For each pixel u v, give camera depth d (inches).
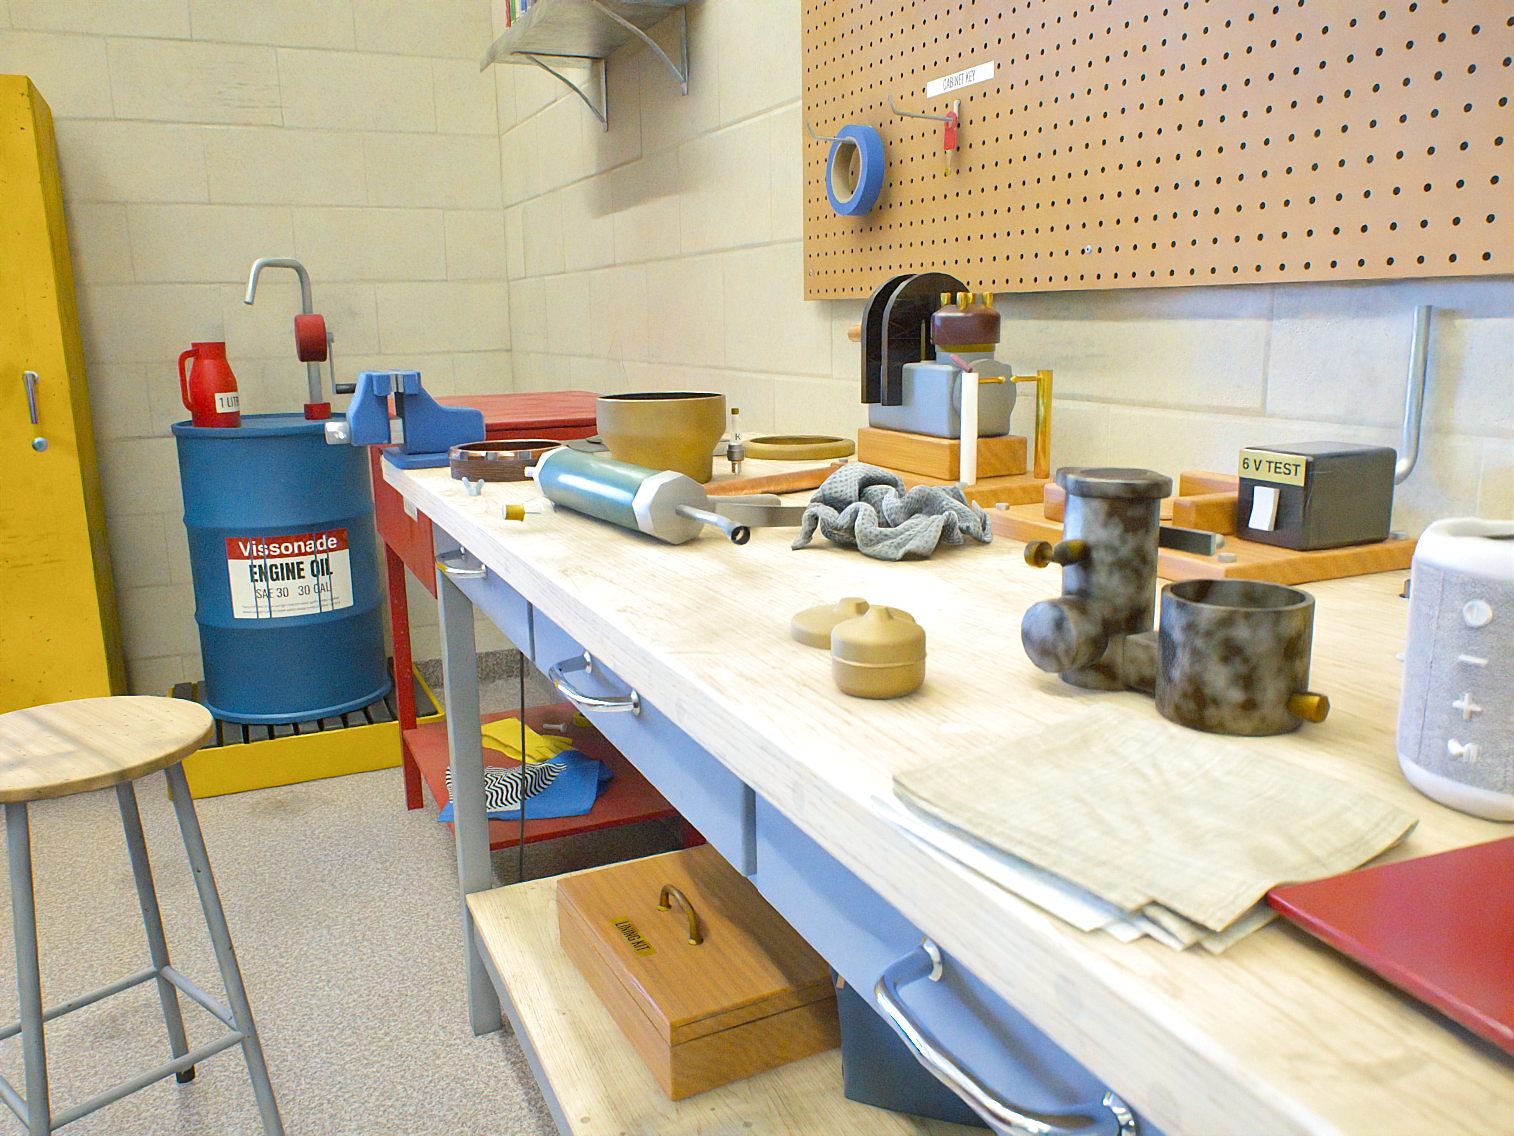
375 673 125.45
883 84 60.38
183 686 132.30
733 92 78.85
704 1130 51.78
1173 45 42.73
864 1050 52.99
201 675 135.01
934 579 34.96
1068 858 15.98
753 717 23.37
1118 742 19.97
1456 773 18.22
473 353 140.72
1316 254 38.20
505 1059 73.16
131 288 125.26
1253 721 21.61
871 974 24.54
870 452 54.04
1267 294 41.29
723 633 29.49
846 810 19.89
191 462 115.39
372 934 88.35
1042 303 52.31
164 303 126.74
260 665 117.87
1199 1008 13.40
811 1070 55.73
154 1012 78.86
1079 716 20.77
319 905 92.88
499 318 141.13
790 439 69.55
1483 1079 12.09
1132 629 24.22
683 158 87.83
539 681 145.96
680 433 53.40
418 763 101.13
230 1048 74.79
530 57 98.78
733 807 30.62
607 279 106.87
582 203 111.24
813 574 35.93
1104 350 49.03
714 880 66.00
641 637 29.31
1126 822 17.04
